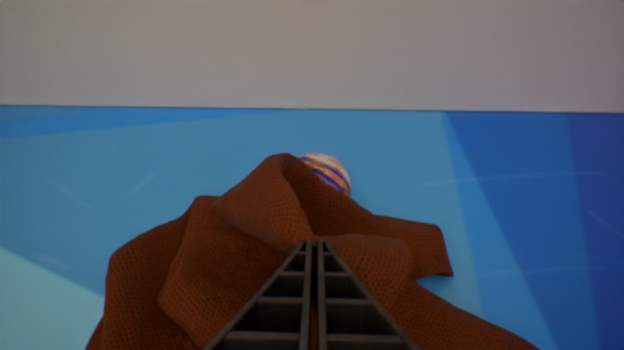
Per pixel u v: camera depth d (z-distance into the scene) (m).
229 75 0.300
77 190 0.265
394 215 0.261
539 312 0.221
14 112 0.314
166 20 0.264
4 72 0.294
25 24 0.265
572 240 0.252
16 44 0.276
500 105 0.328
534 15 0.267
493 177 0.285
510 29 0.274
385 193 0.272
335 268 0.128
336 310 0.101
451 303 0.222
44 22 0.264
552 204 0.271
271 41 0.278
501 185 0.281
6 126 0.303
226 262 0.218
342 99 0.320
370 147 0.301
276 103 0.322
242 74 0.299
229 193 0.201
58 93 0.310
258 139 0.303
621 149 0.309
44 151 0.288
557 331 0.214
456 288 0.228
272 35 0.275
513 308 0.222
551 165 0.295
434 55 0.290
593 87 0.316
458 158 0.297
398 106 0.327
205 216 0.232
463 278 0.233
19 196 0.261
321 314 0.094
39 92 0.309
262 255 0.224
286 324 0.102
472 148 0.304
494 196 0.274
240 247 0.224
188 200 0.263
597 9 0.264
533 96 0.322
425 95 0.319
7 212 0.252
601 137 0.317
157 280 0.209
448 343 0.200
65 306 0.214
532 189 0.279
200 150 0.293
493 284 0.231
